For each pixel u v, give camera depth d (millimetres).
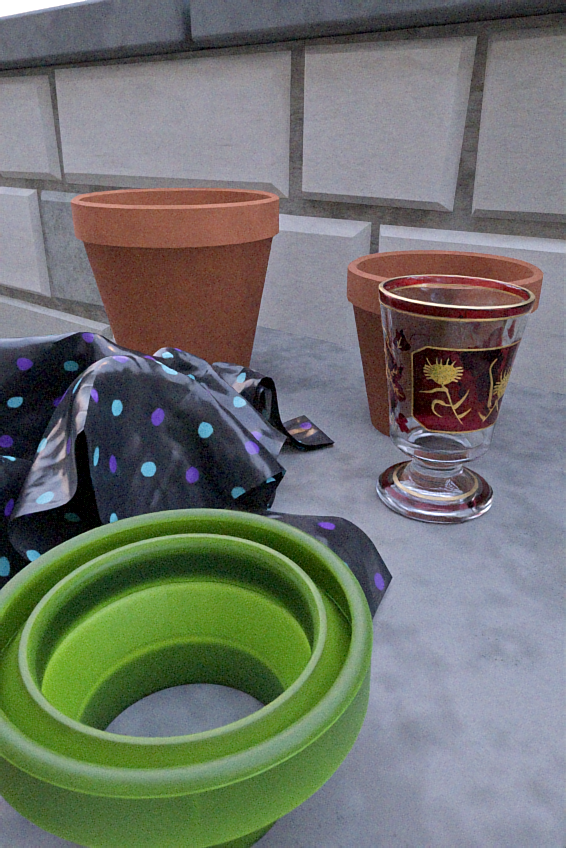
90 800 148
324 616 202
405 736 236
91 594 227
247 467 337
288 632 231
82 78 816
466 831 204
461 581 318
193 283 500
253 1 603
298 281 701
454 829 205
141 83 753
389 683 259
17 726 172
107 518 291
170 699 252
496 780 220
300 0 573
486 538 352
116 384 304
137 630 242
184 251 484
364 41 582
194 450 339
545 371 561
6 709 178
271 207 517
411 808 211
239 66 664
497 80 514
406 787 218
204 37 652
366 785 219
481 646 278
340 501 387
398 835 203
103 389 293
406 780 220
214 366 450
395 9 524
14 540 278
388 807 212
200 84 699
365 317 435
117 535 243
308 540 233
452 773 223
